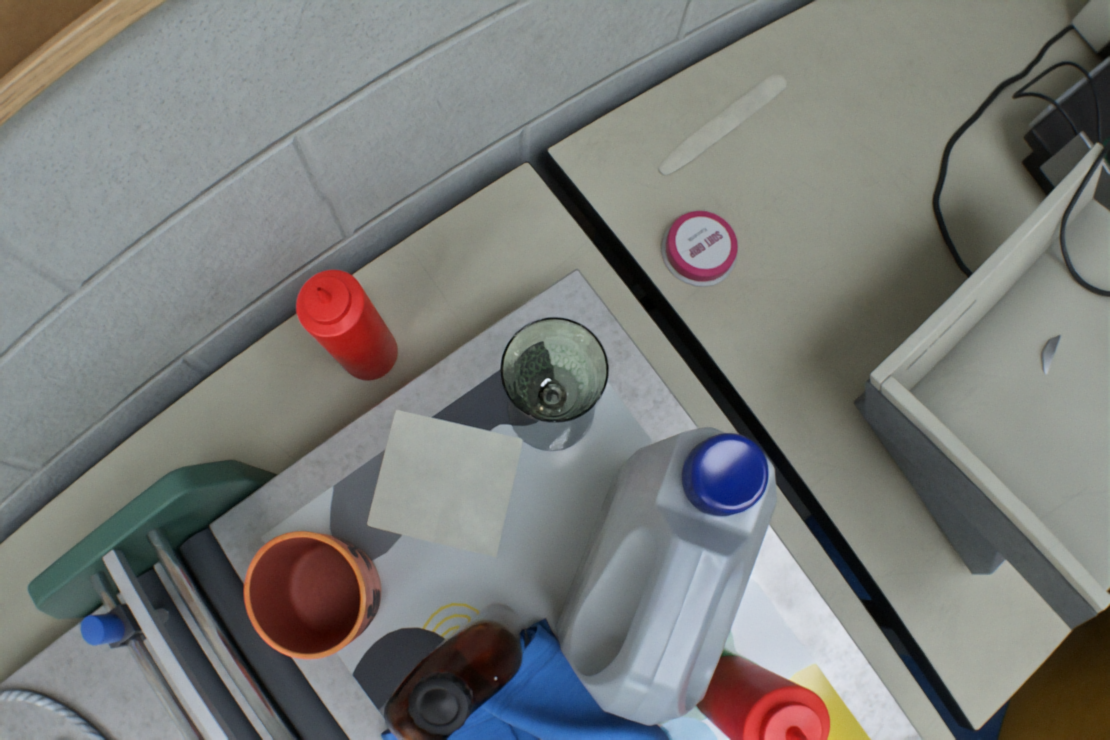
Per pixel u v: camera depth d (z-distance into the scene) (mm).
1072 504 542
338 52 499
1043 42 881
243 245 630
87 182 431
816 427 752
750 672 498
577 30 670
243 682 501
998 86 850
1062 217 608
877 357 770
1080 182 582
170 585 580
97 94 377
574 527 604
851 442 750
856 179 813
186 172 498
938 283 791
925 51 860
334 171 629
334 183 645
